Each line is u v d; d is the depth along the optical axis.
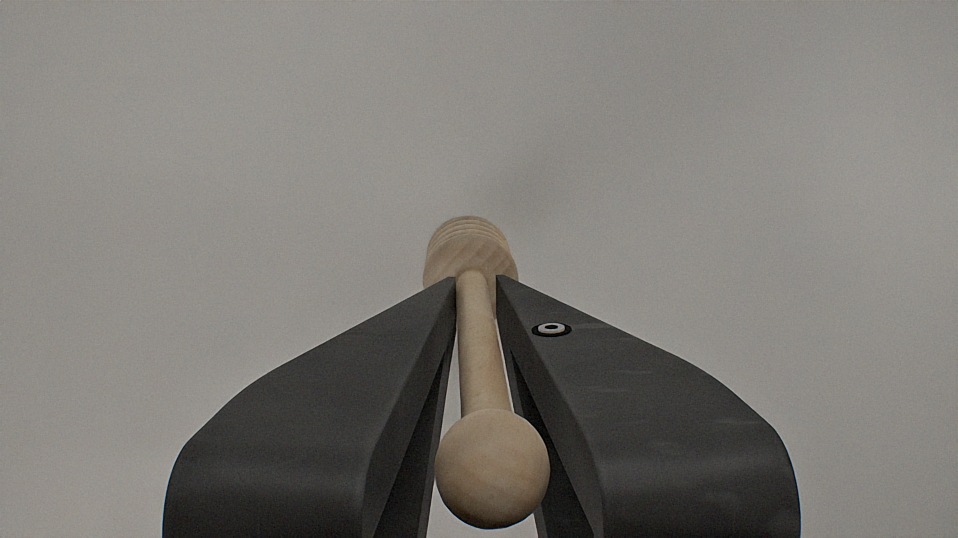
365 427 0.078
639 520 0.070
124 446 0.188
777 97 0.173
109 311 0.179
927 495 0.201
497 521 0.073
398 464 0.088
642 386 0.086
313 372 0.093
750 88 0.172
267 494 0.070
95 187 0.172
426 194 0.175
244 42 0.165
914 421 0.195
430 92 0.170
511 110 0.171
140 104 0.168
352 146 0.172
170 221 0.174
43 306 0.178
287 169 0.173
